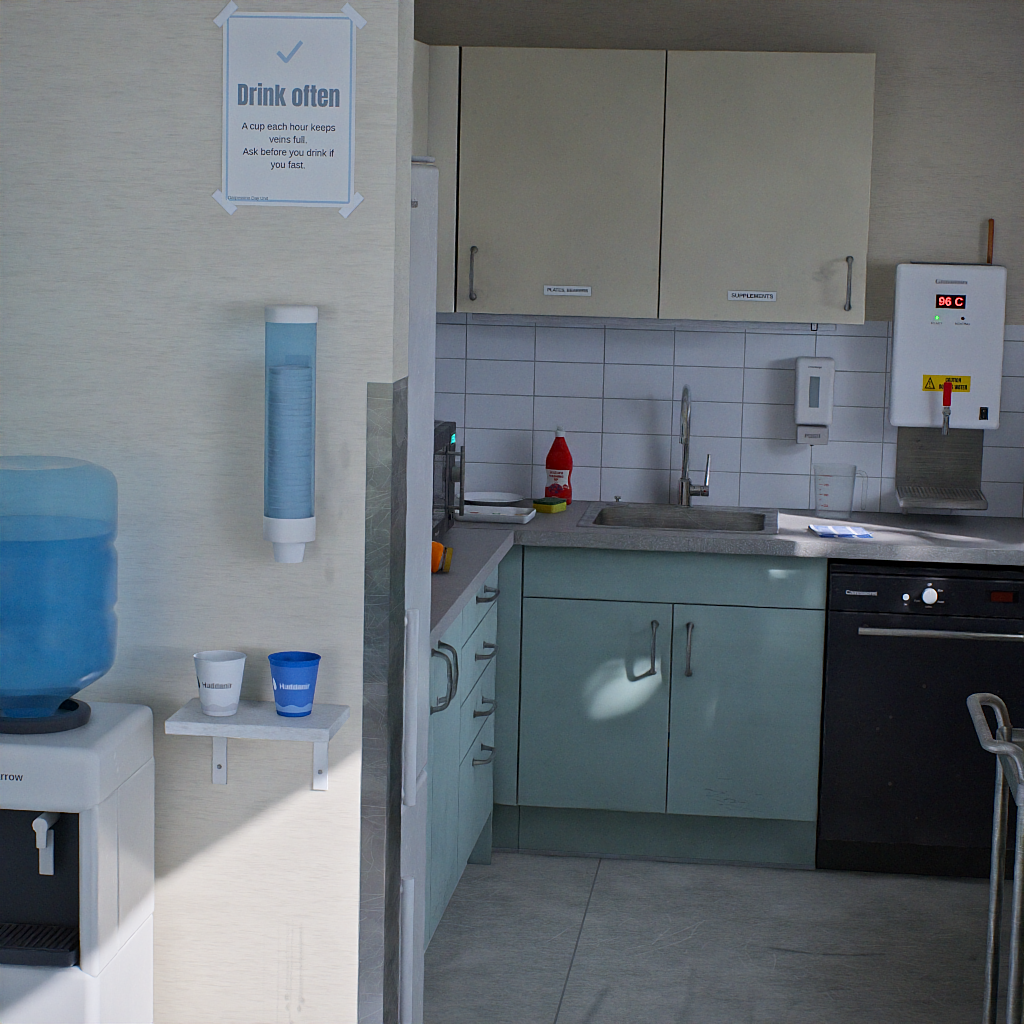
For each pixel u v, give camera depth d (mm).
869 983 5370
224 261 3649
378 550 3681
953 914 5899
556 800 6251
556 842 6334
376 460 3662
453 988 5272
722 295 6262
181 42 3610
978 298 6353
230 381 3674
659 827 6294
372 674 3710
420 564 4338
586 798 6240
